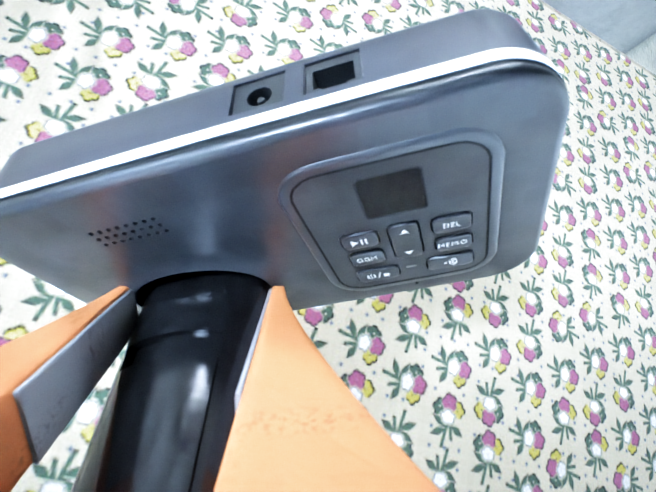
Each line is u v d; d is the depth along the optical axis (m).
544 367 0.278
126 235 0.112
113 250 0.118
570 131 0.365
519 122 0.087
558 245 0.317
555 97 0.082
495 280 0.283
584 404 0.282
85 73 0.218
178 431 0.097
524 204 0.111
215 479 0.092
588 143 0.370
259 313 0.128
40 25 0.216
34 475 0.164
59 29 0.219
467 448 0.240
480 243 0.125
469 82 0.079
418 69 0.084
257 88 0.099
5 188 0.105
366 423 0.075
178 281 0.133
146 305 0.134
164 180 0.095
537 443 0.259
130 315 0.133
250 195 0.101
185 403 0.102
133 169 0.094
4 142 0.194
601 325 0.311
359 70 0.092
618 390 0.298
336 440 0.070
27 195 0.101
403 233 0.116
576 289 0.311
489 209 0.110
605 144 0.380
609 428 0.285
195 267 0.125
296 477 0.063
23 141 0.197
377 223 0.113
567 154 0.354
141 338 0.122
